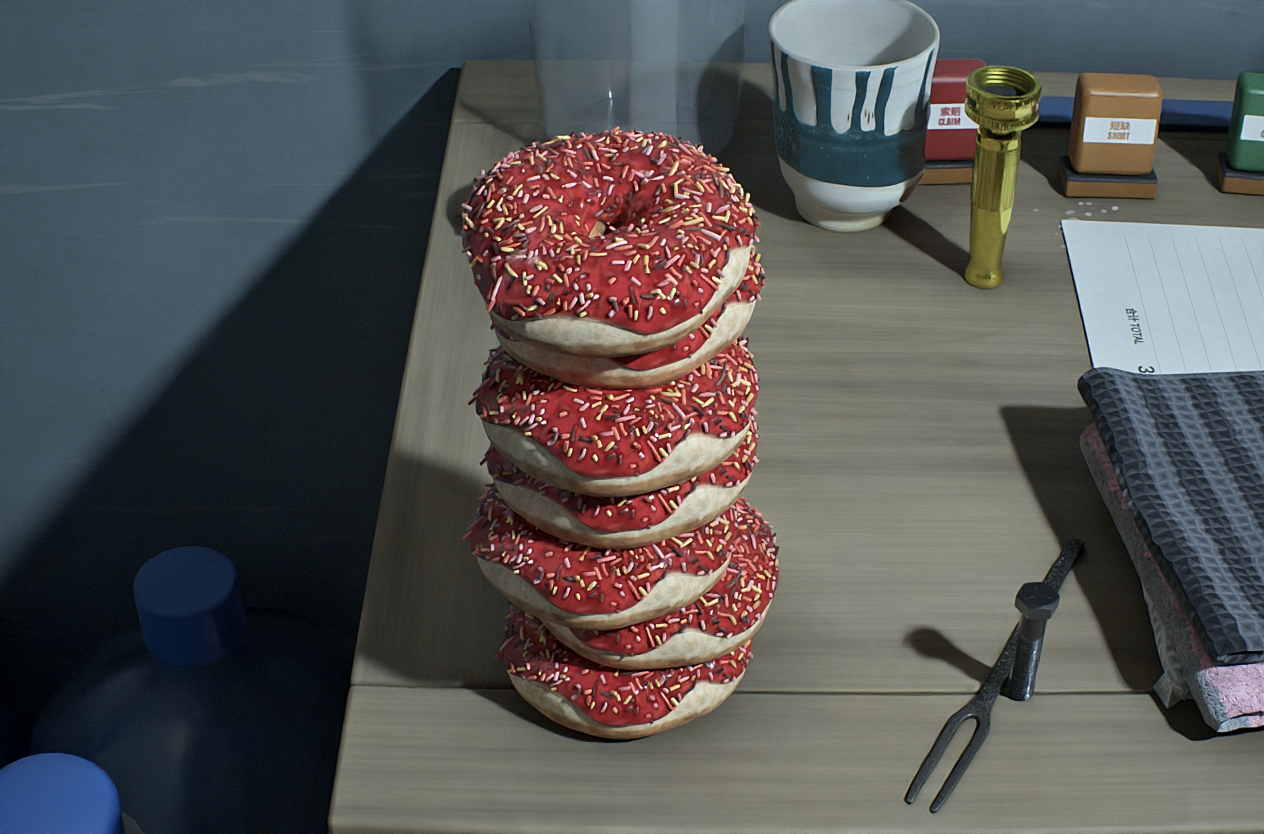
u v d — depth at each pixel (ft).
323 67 3.847
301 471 4.441
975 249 3.200
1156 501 2.634
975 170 3.121
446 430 2.946
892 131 3.193
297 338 4.228
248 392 4.314
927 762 2.451
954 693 2.556
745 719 2.516
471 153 3.531
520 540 2.326
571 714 2.452
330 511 4.508
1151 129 3.357
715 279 2.086
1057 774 2.442
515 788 2.426
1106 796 2.413
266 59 3.836
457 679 2.565
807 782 2.436
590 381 2.187
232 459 4.425
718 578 2.373
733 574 2.426
